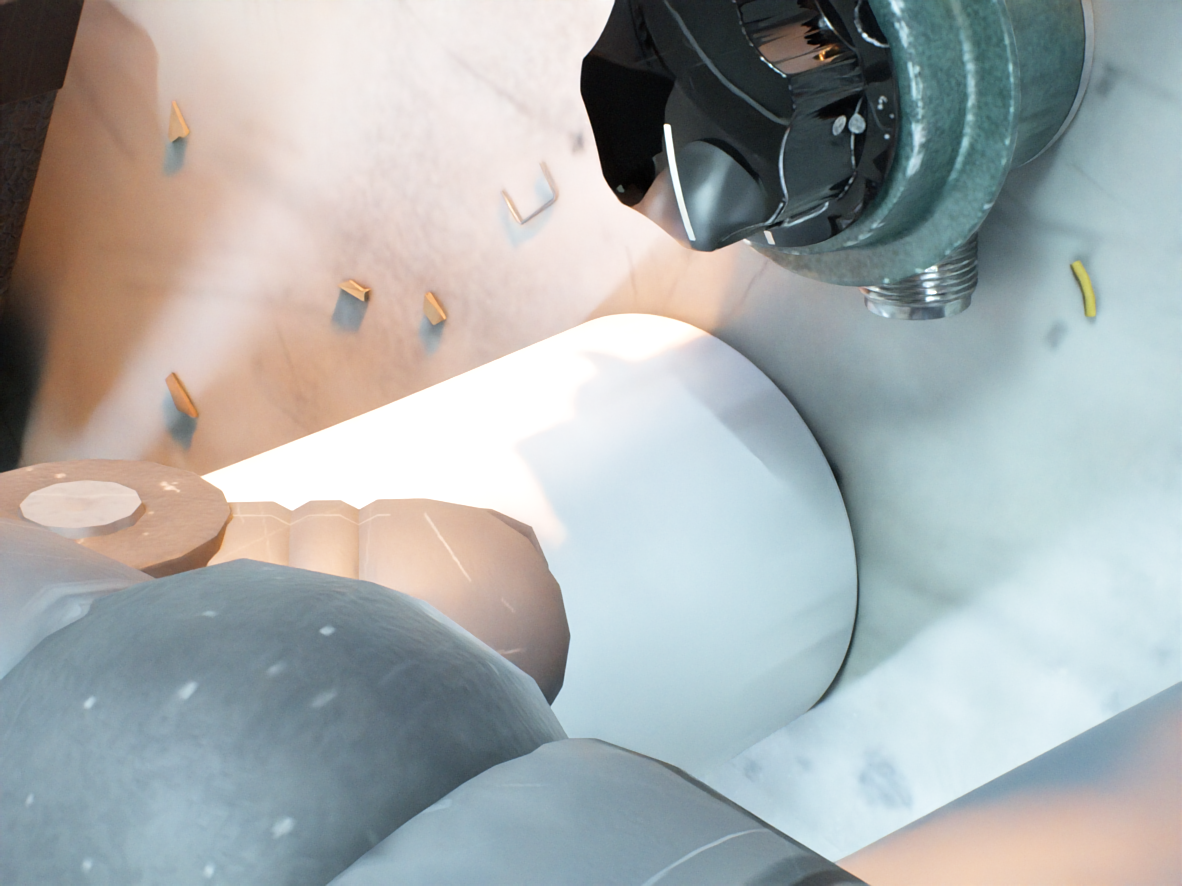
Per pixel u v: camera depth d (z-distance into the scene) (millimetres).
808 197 322
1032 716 391
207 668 75
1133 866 277
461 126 431
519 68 419
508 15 417
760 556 387
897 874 274
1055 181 359
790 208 320
